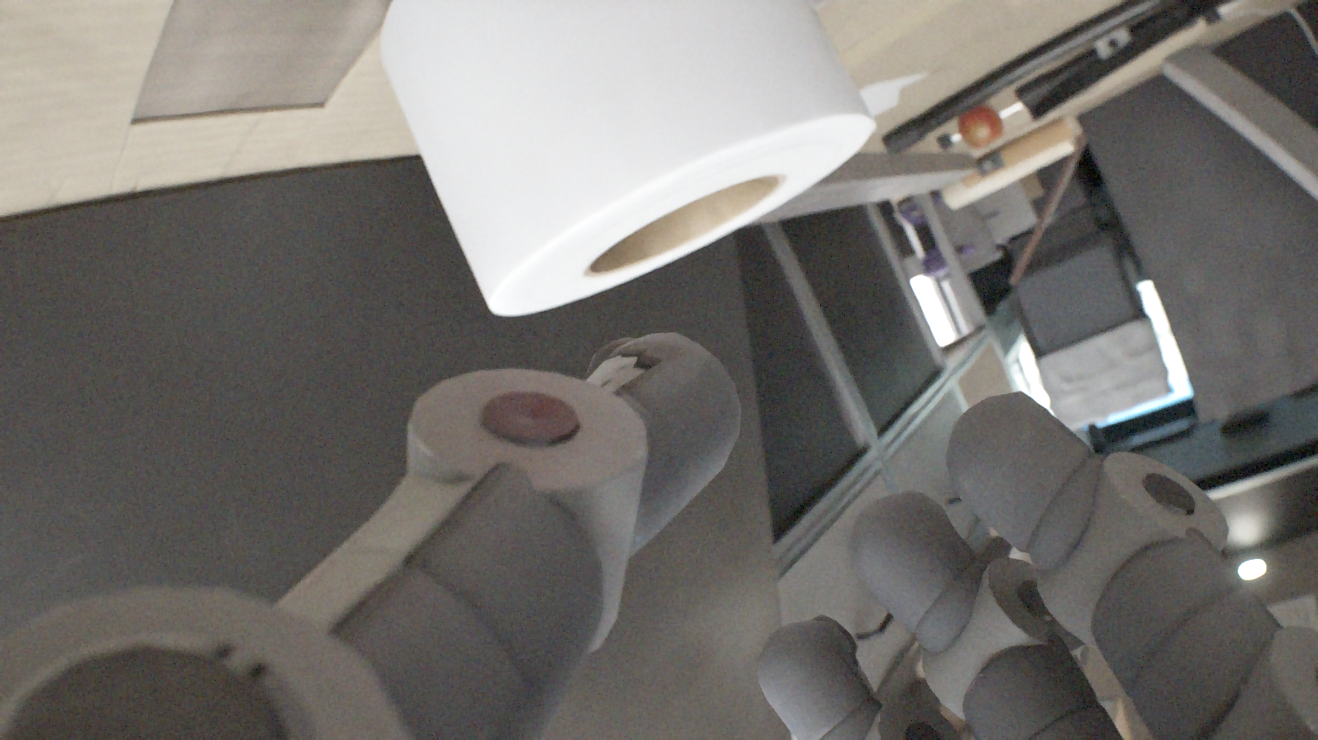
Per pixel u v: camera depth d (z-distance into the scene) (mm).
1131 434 3636
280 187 299
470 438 53
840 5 406
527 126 206
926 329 1383
